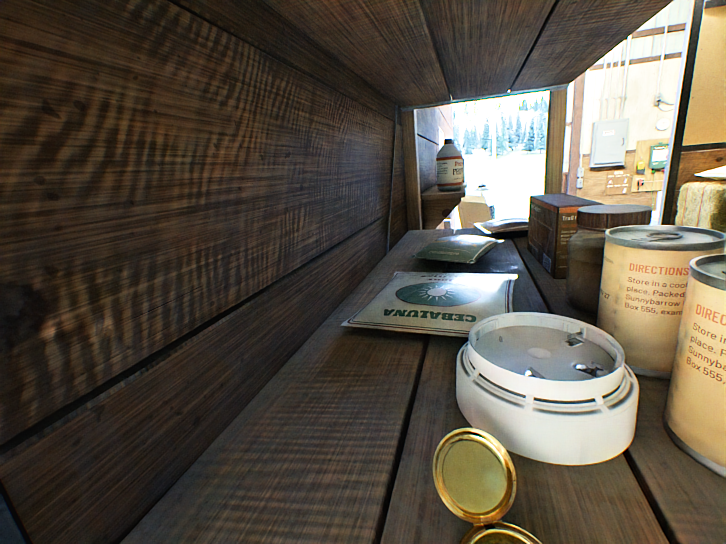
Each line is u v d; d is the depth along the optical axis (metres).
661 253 0.250
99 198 0.181
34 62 0.154
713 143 2.491
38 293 0.155
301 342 0.393
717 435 0.187
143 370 0.205
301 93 0.398
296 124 0.386
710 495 0.179
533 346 0.259
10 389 0.145
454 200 1.321
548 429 0.200
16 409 0.147
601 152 4.261
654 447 0.211
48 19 0.160
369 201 0.661
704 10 2.300
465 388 0.242
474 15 0.382
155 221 0.213
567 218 0.483
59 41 0.164
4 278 0.144
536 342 0.265
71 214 0.168
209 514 0.193
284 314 0.357
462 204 2.681
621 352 0.224
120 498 0.190
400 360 0.331
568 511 0.177
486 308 0.376
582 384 0.199
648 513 0.173
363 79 0.635
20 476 0.148
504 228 0.783
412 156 0.961
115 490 0.188
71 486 0.167
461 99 0.862
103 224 0.183
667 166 2.629
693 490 0.182
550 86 0.806
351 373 0.317
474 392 0.231
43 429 0.158
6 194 0.145
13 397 0.146
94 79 0.179
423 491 0.195
